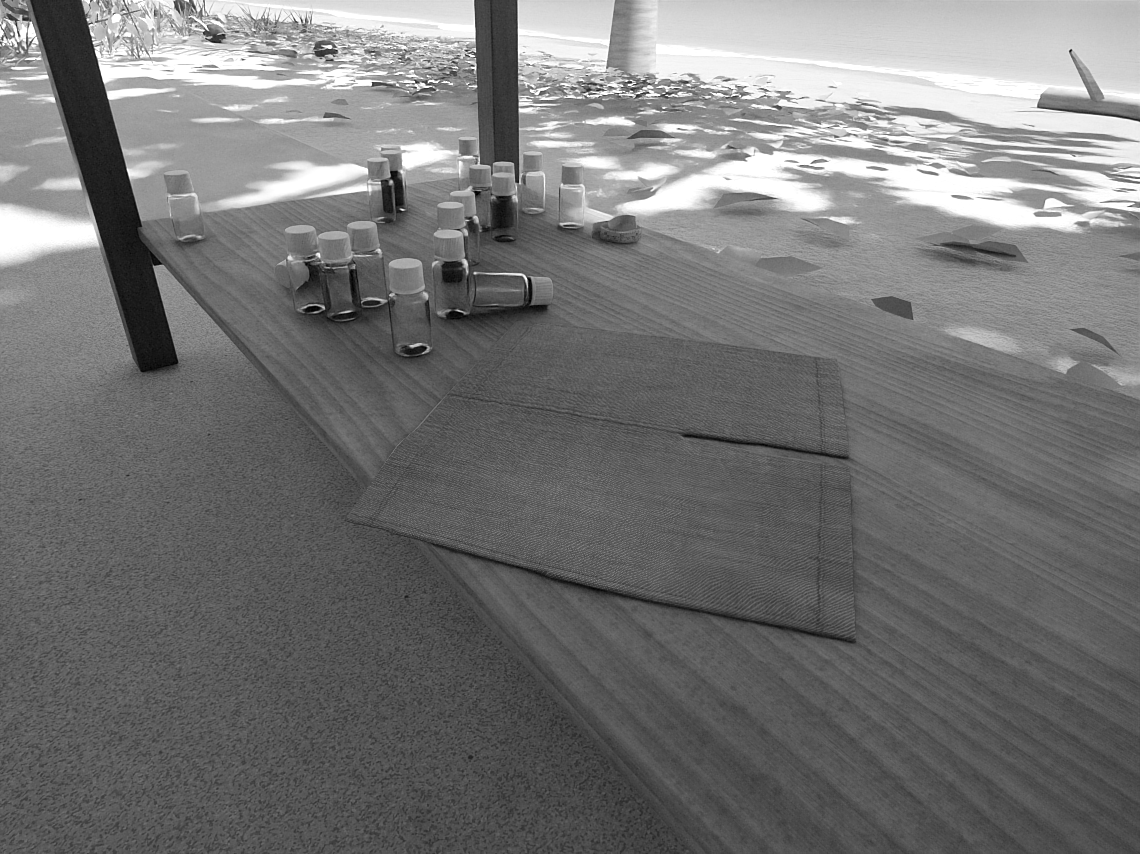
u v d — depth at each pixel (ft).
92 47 3.157
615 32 20.220
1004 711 1.257
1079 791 1.134
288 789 1.884
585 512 1.686
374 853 1.751
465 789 1.894
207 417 3.454
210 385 3.723
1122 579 1.547
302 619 2.382
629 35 19.998
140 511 2.842
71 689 2.132
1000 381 2.323
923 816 1.095
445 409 2.081
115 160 3.373
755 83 19.192
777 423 2.053
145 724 2.038
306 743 1.998
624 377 2.273
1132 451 1.982
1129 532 1.683
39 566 2.569
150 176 7.502
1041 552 1.617
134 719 2.051
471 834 1.794
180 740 1.998
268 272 3.039
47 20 3.034
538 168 3.781
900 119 14.248
